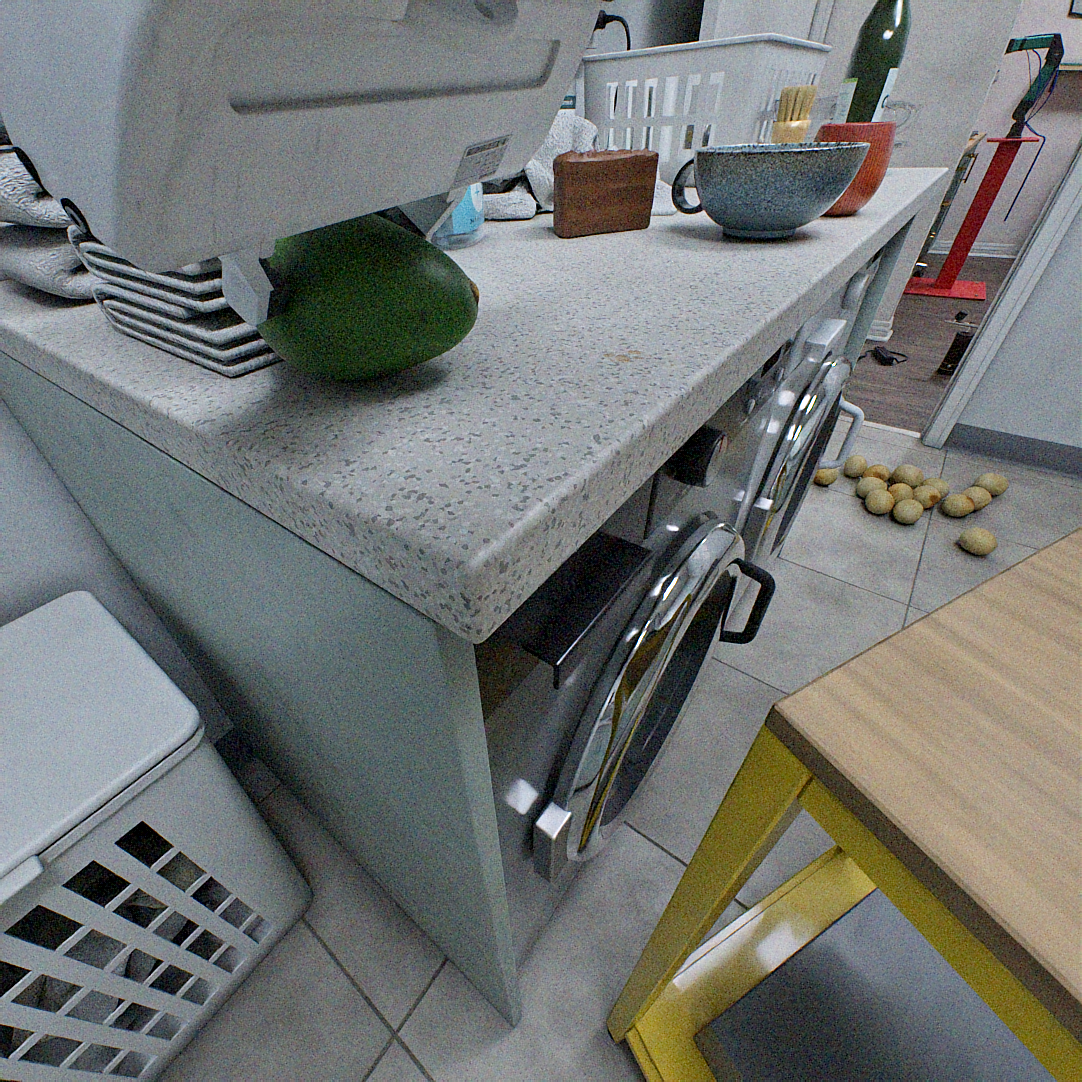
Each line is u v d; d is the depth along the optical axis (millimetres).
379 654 217
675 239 485
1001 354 1671
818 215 442
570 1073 693
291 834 943
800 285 343
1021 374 1667
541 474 172
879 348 2591
